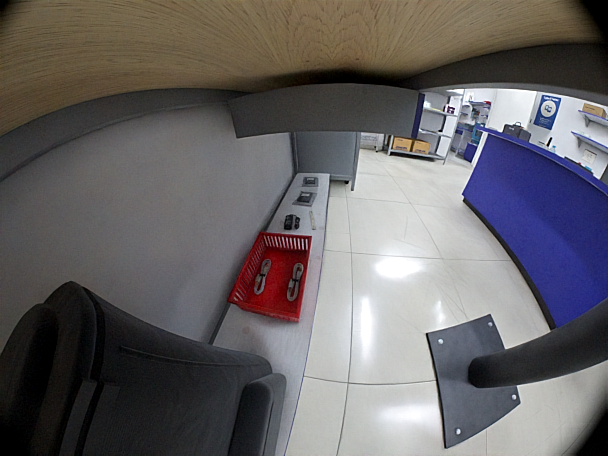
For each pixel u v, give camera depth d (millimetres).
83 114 67
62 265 75
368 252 768
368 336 457
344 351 430
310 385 354
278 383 195
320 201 908
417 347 377
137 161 187
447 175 1554
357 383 338
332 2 55
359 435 203
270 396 140
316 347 455
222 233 472
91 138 100
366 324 494
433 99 1562
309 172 1401
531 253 322
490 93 1257
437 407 192
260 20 77
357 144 1017
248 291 491
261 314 425
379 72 237
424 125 1906
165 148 239
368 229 903
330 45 139
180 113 249
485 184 737
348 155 1199
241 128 370
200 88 245
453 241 720
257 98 308
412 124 262
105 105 90
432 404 207
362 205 1110
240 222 577
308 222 764
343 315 537
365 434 201
